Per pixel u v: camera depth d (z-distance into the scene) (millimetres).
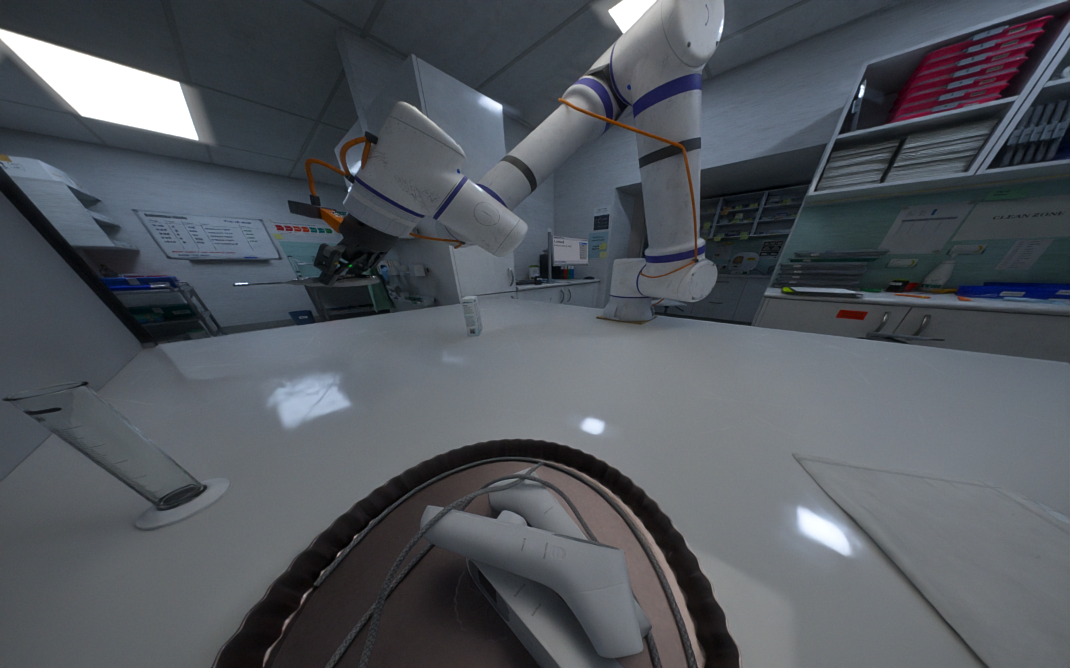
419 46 1285
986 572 173
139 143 2268
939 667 135
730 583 171
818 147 1393
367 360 576
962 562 179
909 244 1296
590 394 419
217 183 2793
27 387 335
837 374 485
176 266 2764
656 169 563
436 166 344
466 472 263
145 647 144
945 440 305
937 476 252
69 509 227
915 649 141
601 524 209
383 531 205
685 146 518
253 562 185
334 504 230
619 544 194
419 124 306
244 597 166
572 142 556
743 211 3129
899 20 1101
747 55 1357
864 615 155
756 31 1216
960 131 937
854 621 152
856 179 1135
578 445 302
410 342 707
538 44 1276
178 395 427
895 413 360
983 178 986
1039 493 235
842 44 1208
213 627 152
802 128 1377
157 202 2568
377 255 485
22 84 1527
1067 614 152
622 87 518
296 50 1302
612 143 1993
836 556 186
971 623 148
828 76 1265
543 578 135
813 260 1368
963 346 990
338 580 174
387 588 141
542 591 146
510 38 1243
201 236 2817
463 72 1461
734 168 1695
